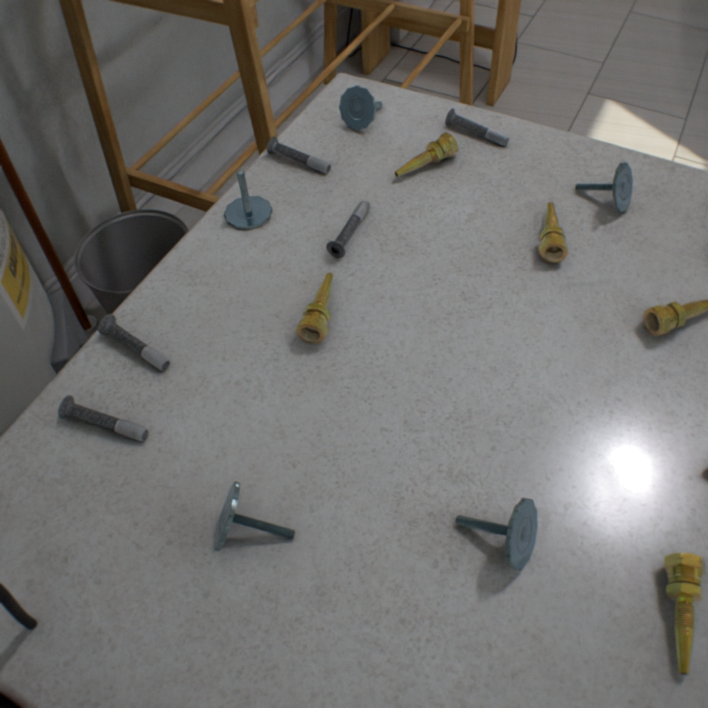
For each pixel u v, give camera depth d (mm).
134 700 334
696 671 334
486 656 343
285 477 408
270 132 1136
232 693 335
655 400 433
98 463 416
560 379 445
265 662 344
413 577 369
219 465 414
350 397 441
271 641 351
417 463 411
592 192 556
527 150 591
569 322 474
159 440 425
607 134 2001
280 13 1963
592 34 2358
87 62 1212
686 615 339
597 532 381
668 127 2019
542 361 454
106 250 1437
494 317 478
